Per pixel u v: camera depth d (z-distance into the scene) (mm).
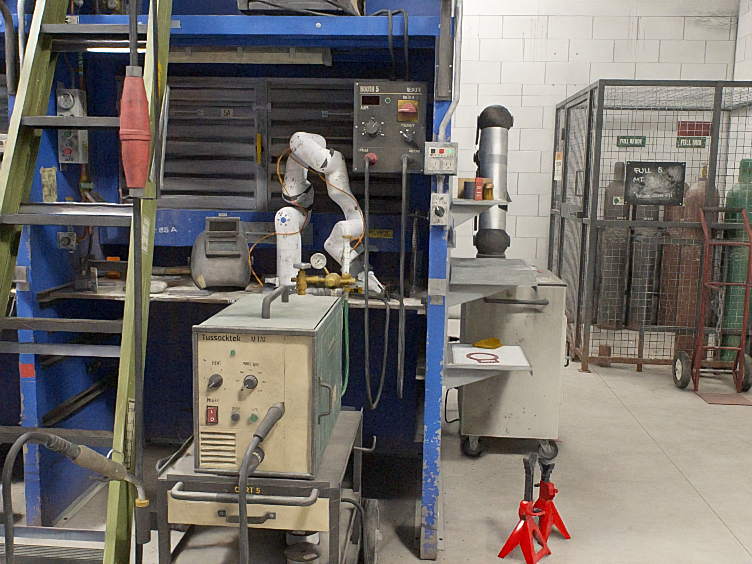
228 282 2844
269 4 2417
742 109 6586
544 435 3599
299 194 2842
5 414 3830
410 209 2900
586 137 5490
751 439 4033
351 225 2747
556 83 6931
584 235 5560
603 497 3254
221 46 2627
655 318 7149
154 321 3705
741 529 2979
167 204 3160
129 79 1860
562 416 4359
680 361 4964
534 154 7030
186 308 3684
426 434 2622
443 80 2421
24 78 2324
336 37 2533
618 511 3119
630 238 6922
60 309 2879
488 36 6921
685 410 4523
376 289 2721
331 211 3116
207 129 3105
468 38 6938
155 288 2776
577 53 6883
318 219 3104
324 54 2672
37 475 2753
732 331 5323
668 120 6901
